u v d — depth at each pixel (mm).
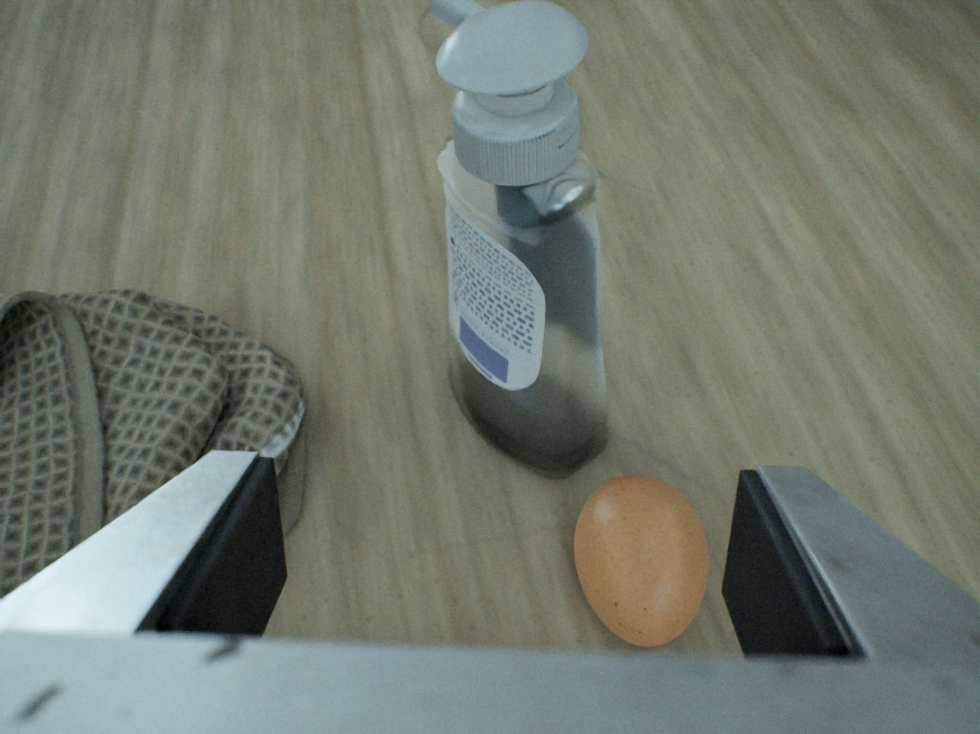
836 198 396
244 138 457
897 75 451
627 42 486
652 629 251
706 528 299
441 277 383
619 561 252
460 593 291
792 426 322
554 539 301
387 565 299
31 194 441
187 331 328
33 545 277
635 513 256
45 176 450
